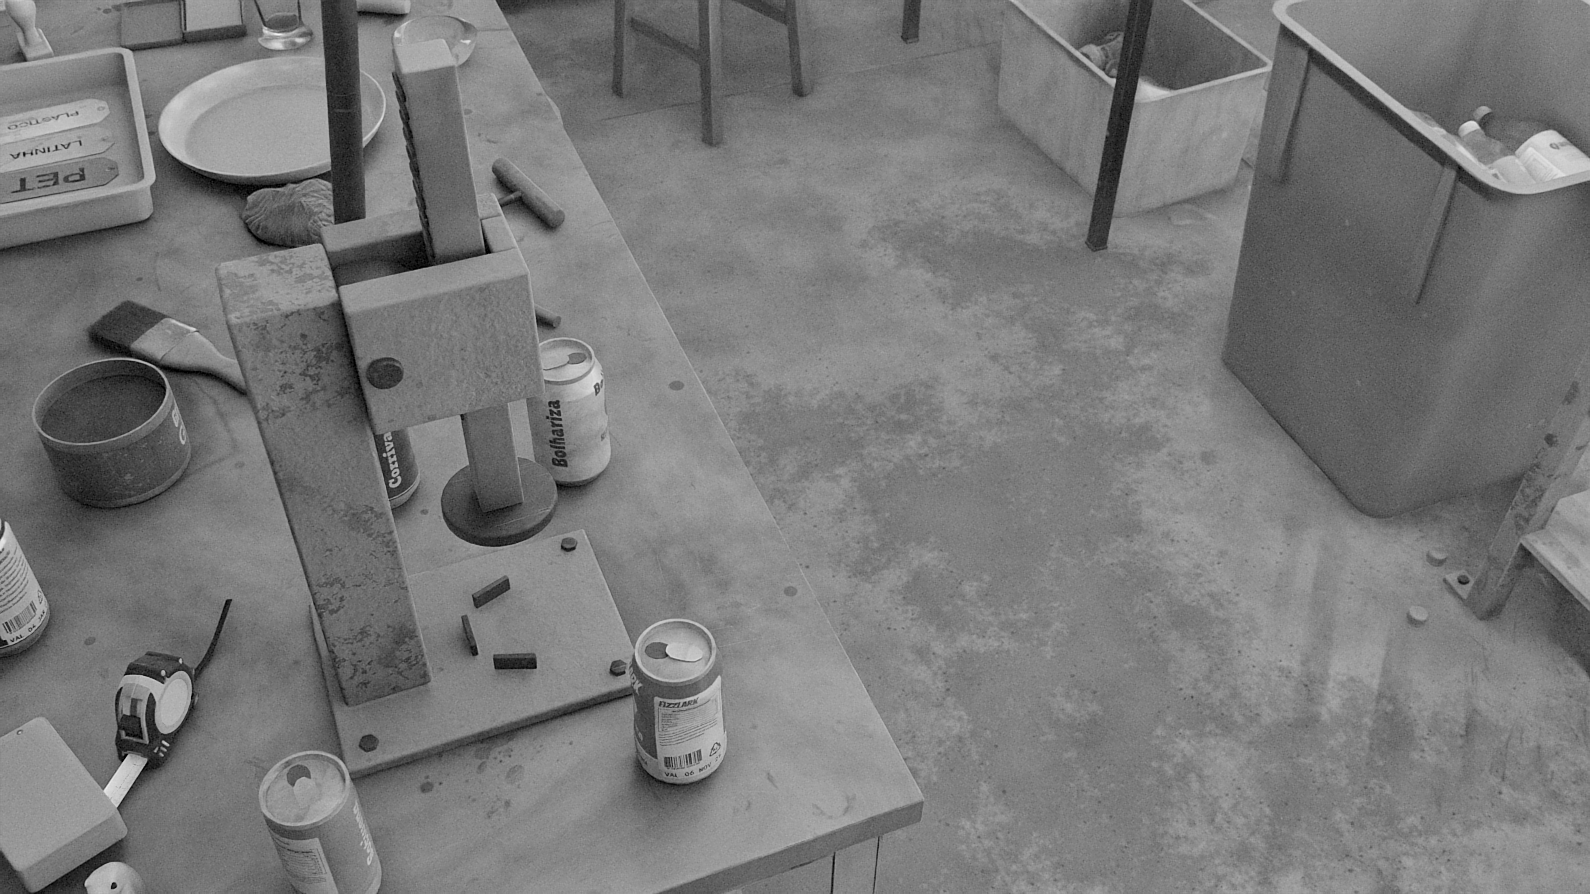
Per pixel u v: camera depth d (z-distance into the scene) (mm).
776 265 2964
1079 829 2071
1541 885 2022
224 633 1195
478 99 1765
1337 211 2332
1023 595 2370
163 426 1276
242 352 893
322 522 1003
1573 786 2135
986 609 2348
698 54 3171
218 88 1741
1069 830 2070
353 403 949
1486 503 2532
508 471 1057
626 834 1073
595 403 1261
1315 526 2487
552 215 1575
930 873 2019
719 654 1050
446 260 924
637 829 1076
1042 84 3173
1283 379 2603
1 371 1412
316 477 976
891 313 2864
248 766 1108
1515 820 2094
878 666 2265
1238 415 2677
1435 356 2230
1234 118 3046
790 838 1073
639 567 1252
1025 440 2621
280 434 943
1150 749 2167
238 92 1752
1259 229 2541
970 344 2803
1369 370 2372
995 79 3480
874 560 2416
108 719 1135
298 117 1718
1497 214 2033
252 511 1290
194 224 1581
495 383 962
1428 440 2365
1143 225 3081
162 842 1062
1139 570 2411
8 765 1069
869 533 2458
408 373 931
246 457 1336
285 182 1625
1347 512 2511
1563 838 2075
